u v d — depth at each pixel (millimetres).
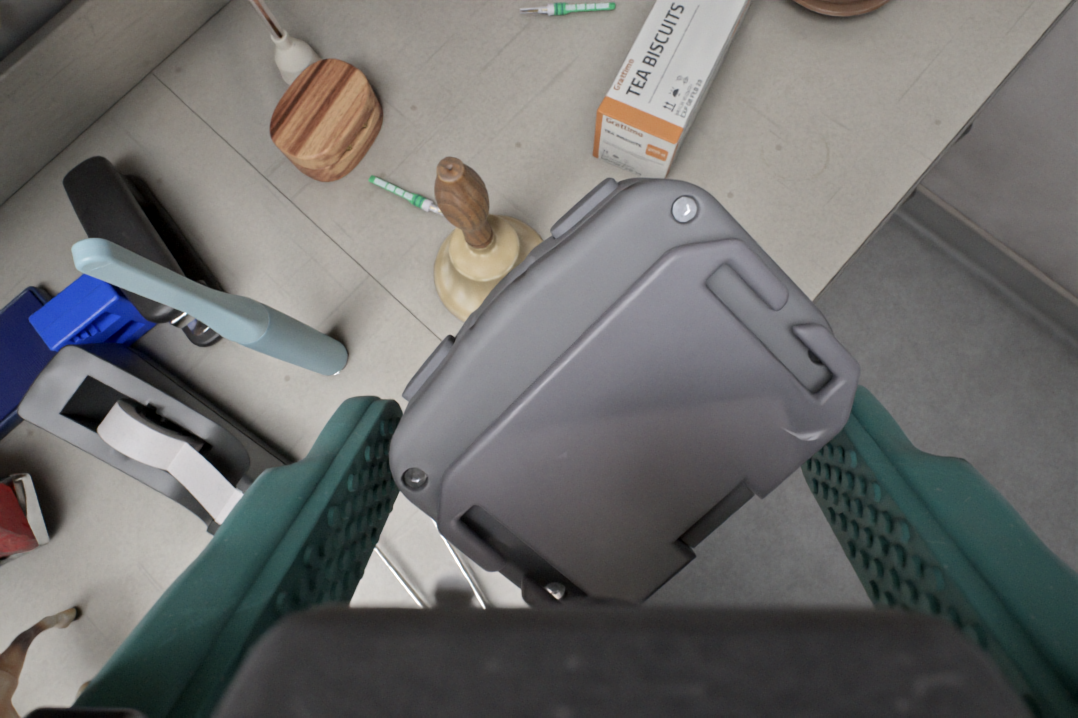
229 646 69
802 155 439
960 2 459
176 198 454
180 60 478
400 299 430
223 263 442
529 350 100
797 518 1237
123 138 466
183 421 379
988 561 71
